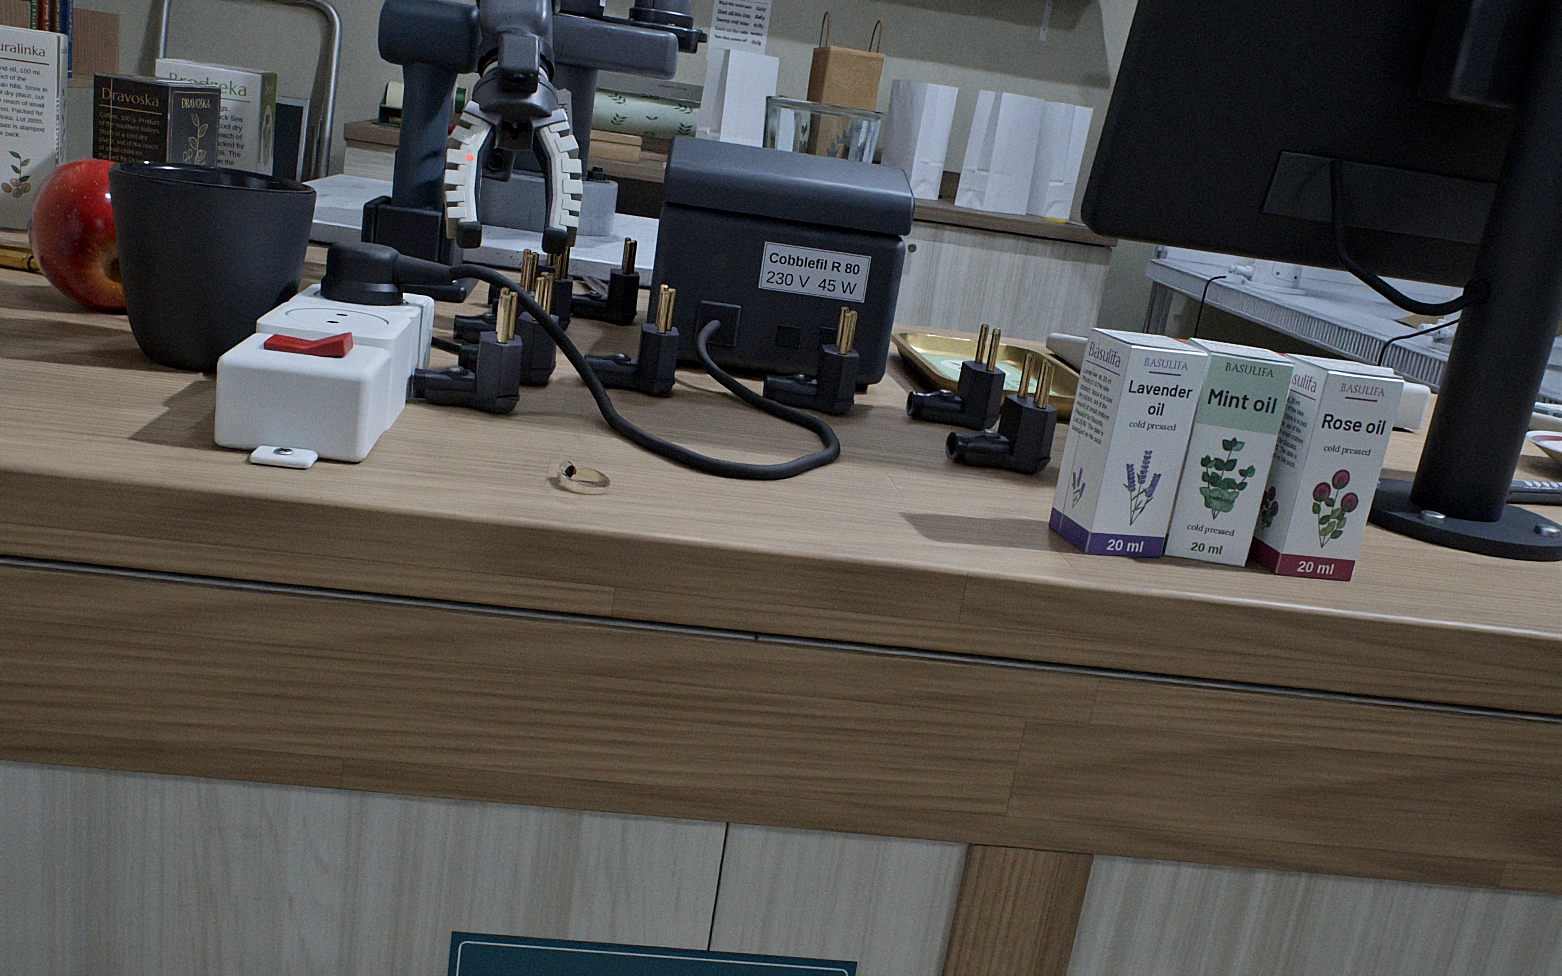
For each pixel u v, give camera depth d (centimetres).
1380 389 54.4
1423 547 64.2
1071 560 53.9
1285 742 53.9
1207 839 54.8
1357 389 54.3
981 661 52.4
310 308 59.9
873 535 53.3
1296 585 55.1
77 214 68.8
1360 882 56.6
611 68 120.9
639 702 51.1
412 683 50.1
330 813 51.8
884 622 51.2
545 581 49.6
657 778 52.0
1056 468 69.0
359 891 52.8
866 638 51.3
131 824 51.3
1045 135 349.1
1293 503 55.3
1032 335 336.9
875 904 54.9
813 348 79.1
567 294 84.0
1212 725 53.4
